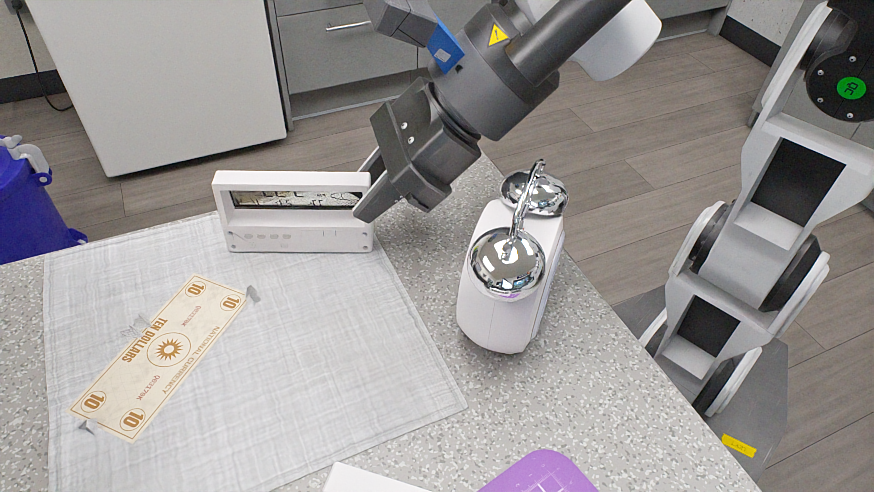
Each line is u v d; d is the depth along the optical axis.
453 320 0.536
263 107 2.014
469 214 0.632
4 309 0.528
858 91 0.704
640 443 0.460
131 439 0.447
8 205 1.432
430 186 0.486
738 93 2.522
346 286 0.557
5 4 2.090
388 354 0.507
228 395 0.476
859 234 1.946
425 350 0.511
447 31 0.450
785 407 1.308
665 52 2.748
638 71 2.622
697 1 2.662
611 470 0.445
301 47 2.030
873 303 1.744
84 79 1.716
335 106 2.322
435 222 0.622
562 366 0.506
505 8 0.461
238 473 0.433
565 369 0.504
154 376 0.485
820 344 1.637
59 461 0.434
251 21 1.803
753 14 2.690
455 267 0.580
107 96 1.776
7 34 2.153
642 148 2.232
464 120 0.483
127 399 0.470
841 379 1.561
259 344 0.510
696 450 0.458
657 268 1.813
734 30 2.798
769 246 0.876
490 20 0.449
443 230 0.614
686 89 2.531
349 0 1.988
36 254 1.546
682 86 2.547
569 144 2.235
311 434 0.455
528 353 0.514
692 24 2.842
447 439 0.457
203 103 1.916
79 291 0.543
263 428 0.457
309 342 0.513
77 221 1.872
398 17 0.410
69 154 2.100
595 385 0.494
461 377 0.495
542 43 0.414
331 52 2.089
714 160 2.195
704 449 0.458
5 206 1.426
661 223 1.952
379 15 0.407
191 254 0.579
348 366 0.498
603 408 0.480
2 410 0.462
